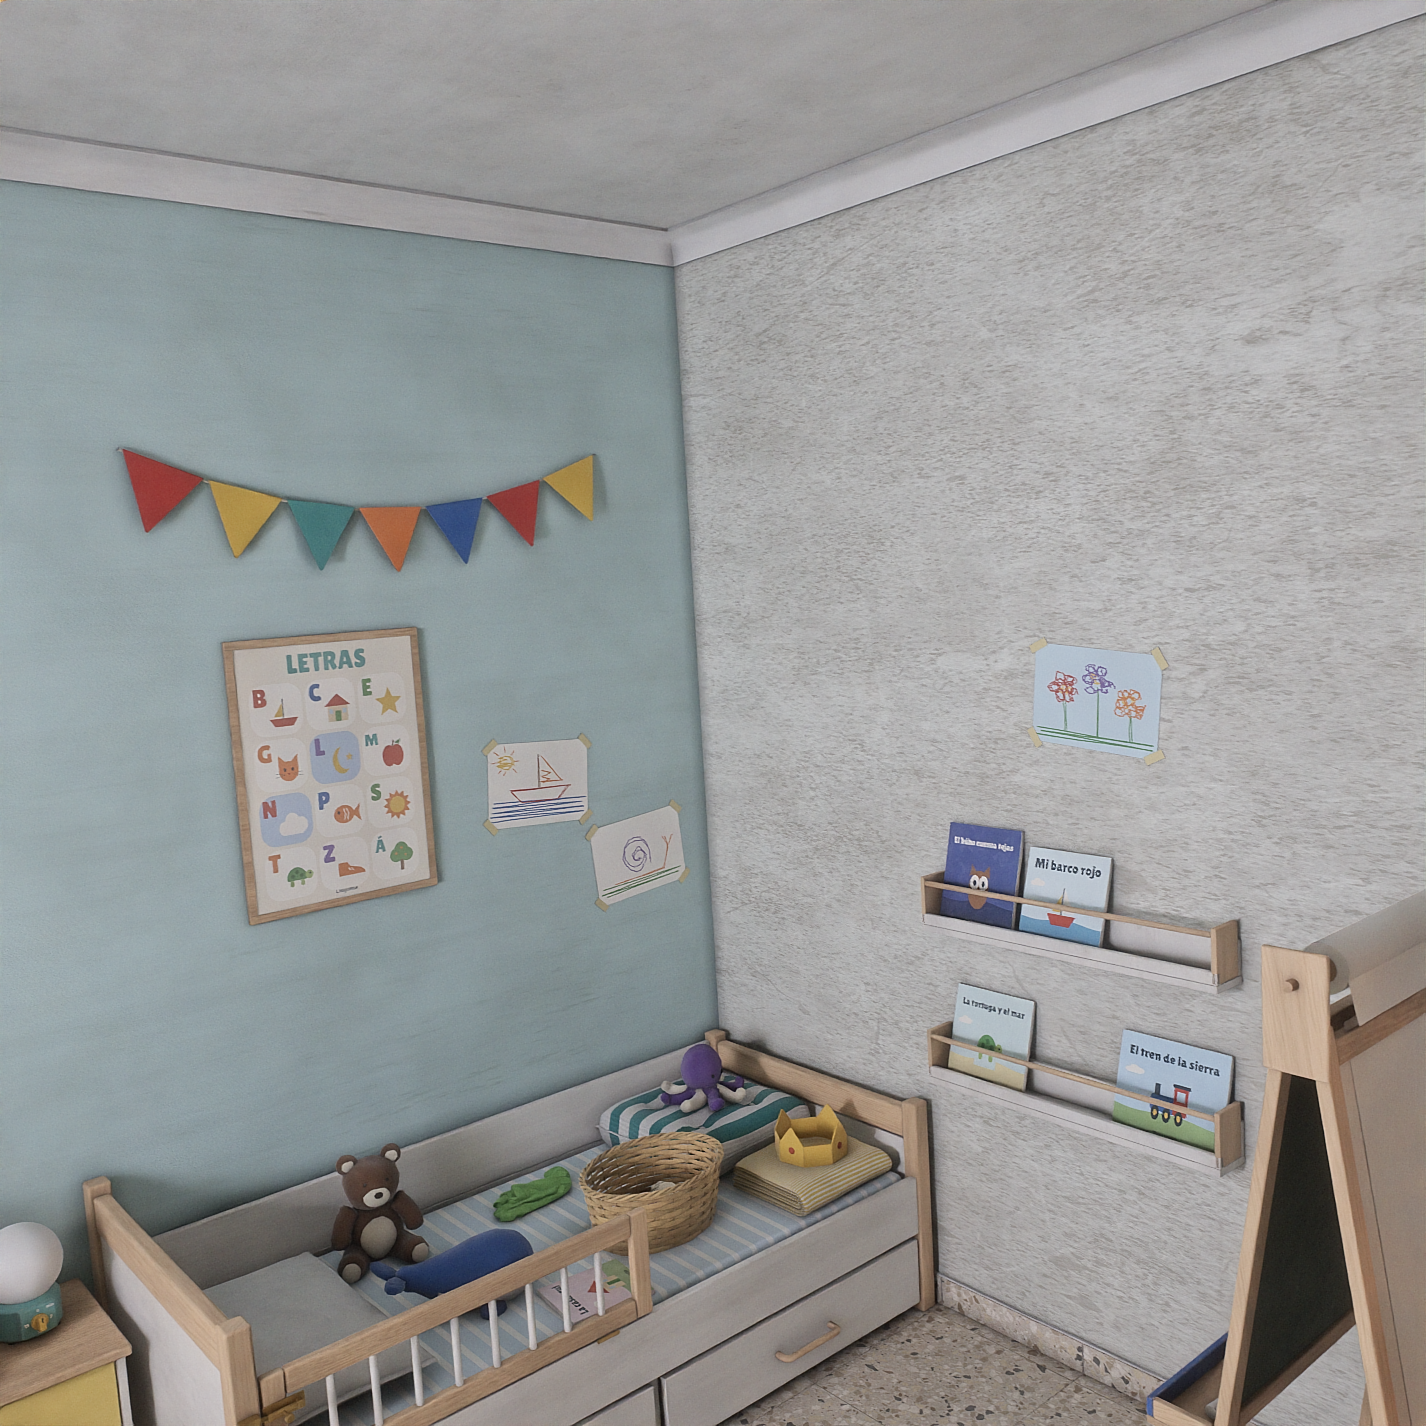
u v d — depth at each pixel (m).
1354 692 2.330
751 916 3.639
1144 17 2.261
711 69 2.381
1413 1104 1.888
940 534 2.990
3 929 2.583
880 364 3.067
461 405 3.181
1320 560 2.349
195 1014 2.832
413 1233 3.046
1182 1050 2.655
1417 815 2.273
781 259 3.270
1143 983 2.721
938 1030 3.075
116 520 2.686
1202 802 2.575
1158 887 2.670
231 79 2.297
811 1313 2.962
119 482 2.686
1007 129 2.716
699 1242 2.929
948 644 3.008
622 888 3.554
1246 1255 1.856
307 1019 2.995
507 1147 3.308
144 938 2.756
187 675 2.790
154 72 2.247
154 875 2.764
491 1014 3.308
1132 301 2.568
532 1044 3.391
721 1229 2.981
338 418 2.982
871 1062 3.349
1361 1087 1.798
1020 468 2.807
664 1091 3.483
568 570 3.401
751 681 3.530
